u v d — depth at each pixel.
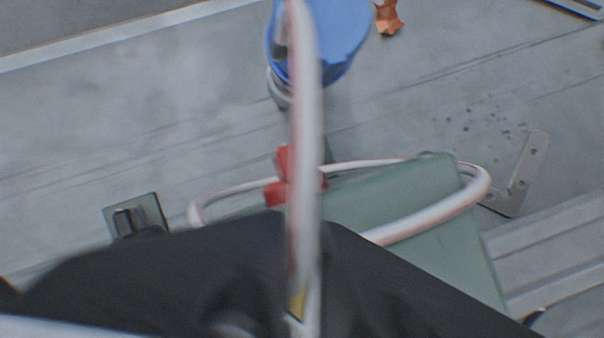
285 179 0.212
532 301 0.275
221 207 0.354
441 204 0.168
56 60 0.344
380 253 0.093
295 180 0.095
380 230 0.162
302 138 0.094
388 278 0.079
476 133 0.385
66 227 0.339
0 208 0.334
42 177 0.339
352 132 0.371
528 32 0.396
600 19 0.405
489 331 0.066
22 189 0.336
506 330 0.068
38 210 0.337
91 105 0.346
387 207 0.176
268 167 0.361
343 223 0.173
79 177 0.342
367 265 0.083
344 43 0.222
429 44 0.383
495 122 0.387
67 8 1.212
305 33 0.102
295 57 0.099
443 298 0.075
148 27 0.354
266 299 0.062
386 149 0.374
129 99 0.349
